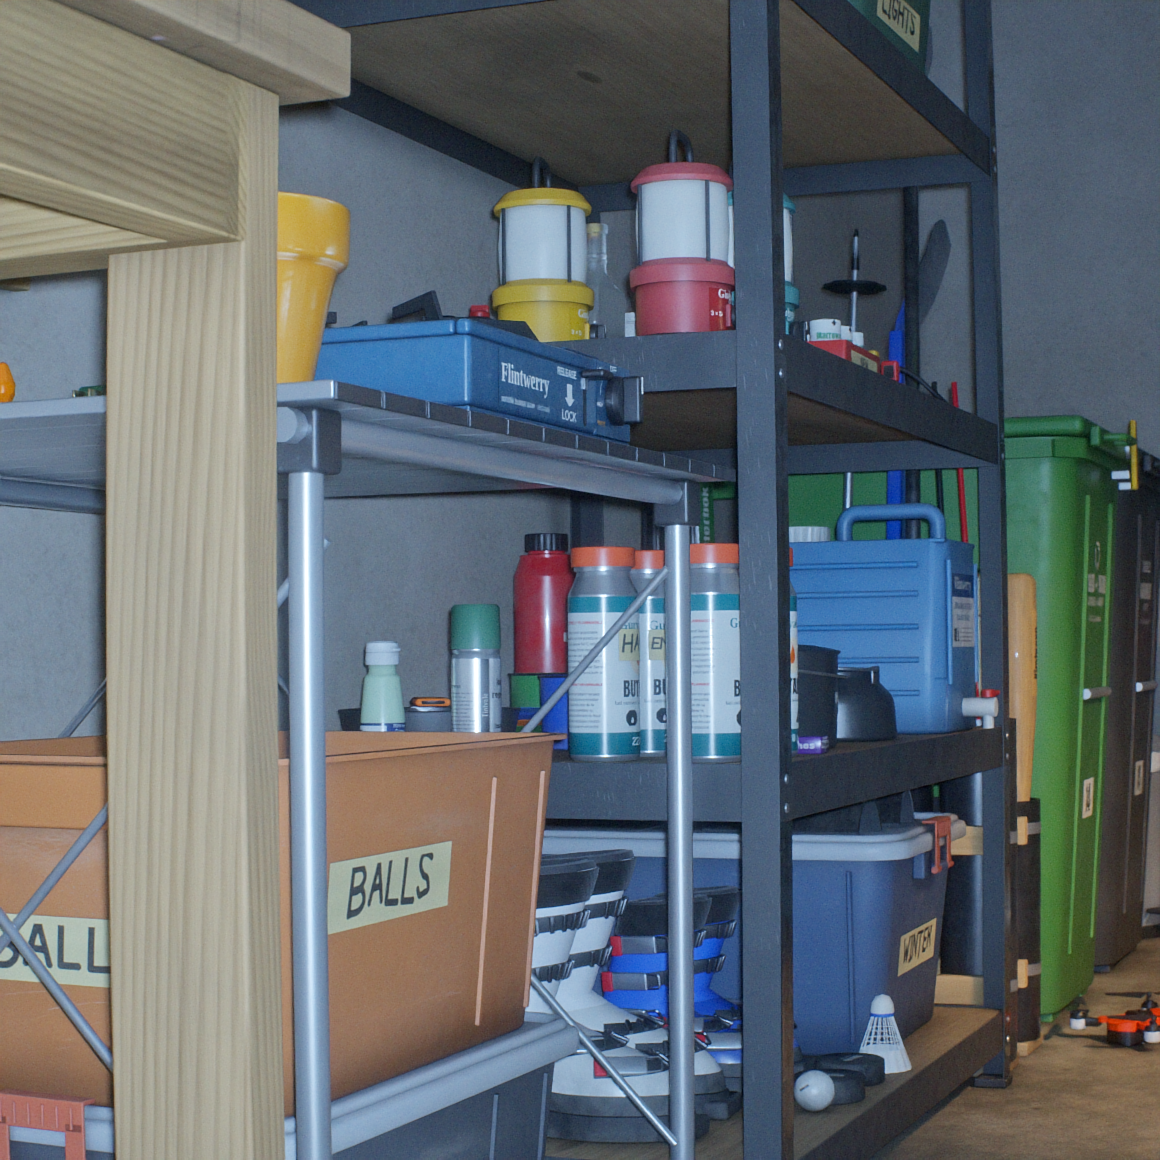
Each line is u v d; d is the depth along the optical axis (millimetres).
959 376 5015
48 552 2054
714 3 2269
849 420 2717
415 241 2772
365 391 1366
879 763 2331
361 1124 1538
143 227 1153
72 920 1546
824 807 2142
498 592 2974
